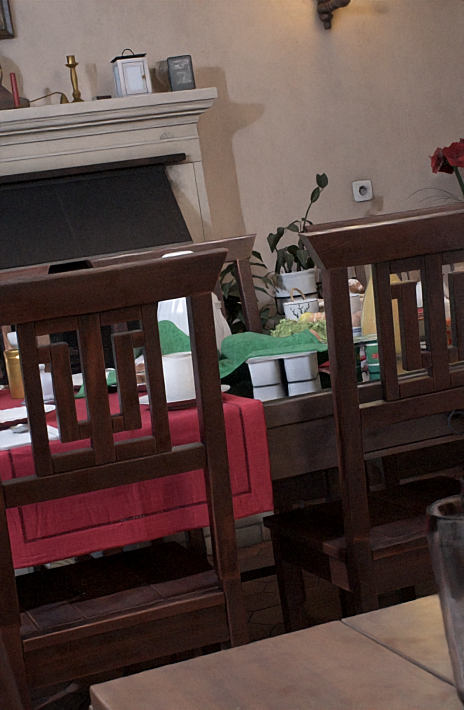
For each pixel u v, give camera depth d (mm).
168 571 2433
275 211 4916
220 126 4826
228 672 1006
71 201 4363
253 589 3910
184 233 4345
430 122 5121
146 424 2329
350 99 5000
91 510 2293
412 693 909
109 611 2228
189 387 2458
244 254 3653
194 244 3622
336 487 3289
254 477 2395
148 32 4717
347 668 976
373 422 2338
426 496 2725
